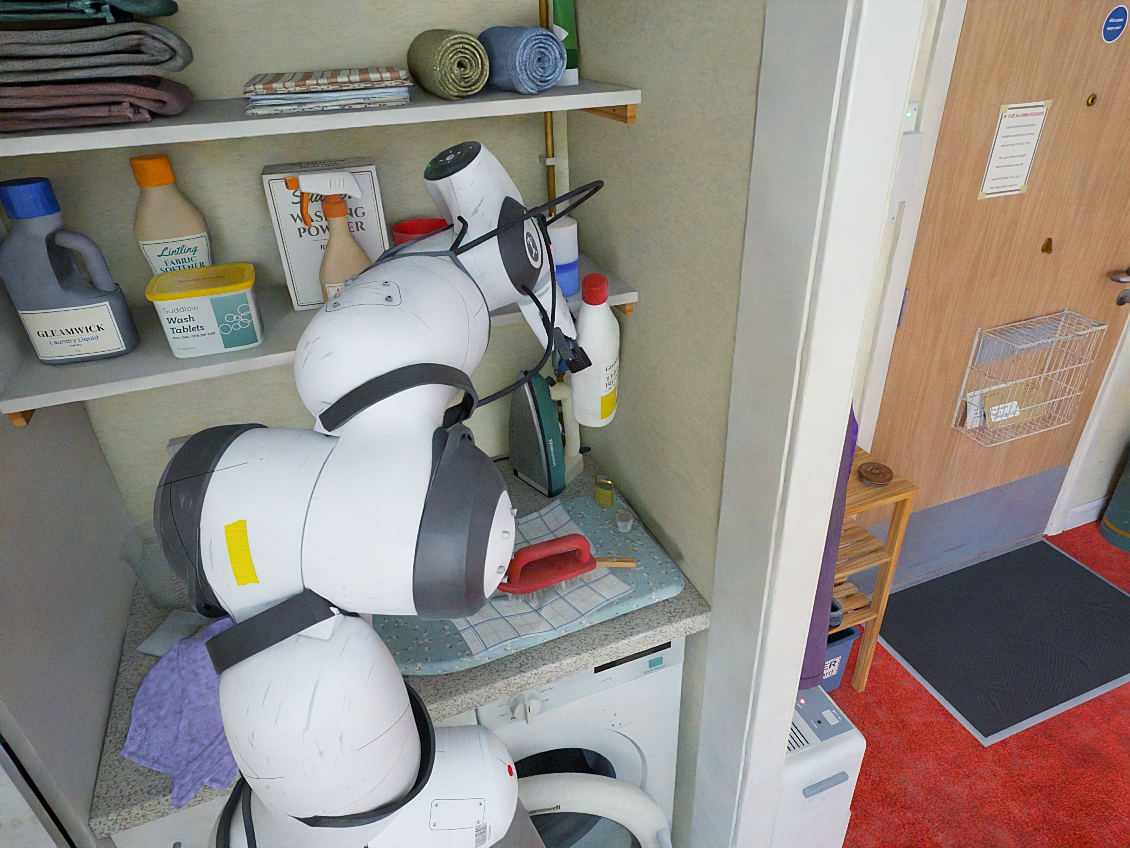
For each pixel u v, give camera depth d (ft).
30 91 2.667
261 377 4.287
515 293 2.440
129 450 4.199
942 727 6.437
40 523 3.096
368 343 1.401
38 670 2.791
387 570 1.319
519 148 4.228
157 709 3.284
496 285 2.397
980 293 6.279
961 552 8.138
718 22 2.683
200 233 3.491
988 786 5.953
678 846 5.177
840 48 2.103
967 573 8.097
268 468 1.357
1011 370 6.944
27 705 2.653
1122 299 7.032
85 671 3.210
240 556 1.339
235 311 3.233
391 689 1.456
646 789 4.673
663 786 4.733
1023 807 5.794
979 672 6.924
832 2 2.095
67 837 5.328
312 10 3.548
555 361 4.844
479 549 1.339
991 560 8.269
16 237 2.975
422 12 3.725
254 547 1.329
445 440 1.432
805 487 2.872
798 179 2.392
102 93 2.752
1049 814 5.740
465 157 2.425
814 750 4.483
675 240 3.333
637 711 4.242
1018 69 5.313
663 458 3.979
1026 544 8.484
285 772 1.332
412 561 1.317
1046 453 7.847
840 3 2.068
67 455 3.566
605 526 4.149
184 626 3.727
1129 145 6.113
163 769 3.077
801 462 2.794
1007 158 5.668
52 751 2.760
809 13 2.189
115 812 2.936
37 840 2.609
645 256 3.657
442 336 1.530
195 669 3.372
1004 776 6.024
